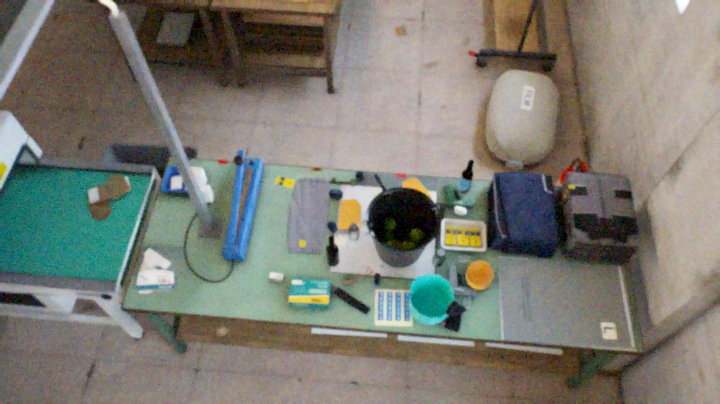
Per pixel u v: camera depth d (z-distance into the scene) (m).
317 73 3.958
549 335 2.414
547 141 3.636
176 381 3.050
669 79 2.774
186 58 4.001
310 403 2.994
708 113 2.409
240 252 2.534
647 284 2.581
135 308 2.475
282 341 2.941
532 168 3.771
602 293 2.512
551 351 2.911
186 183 2.330
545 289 2.521
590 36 3.957
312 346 2.929
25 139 2.747
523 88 3.802
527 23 3.857
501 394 3.021
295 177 2.830
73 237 2.652
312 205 2.742
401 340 2.946
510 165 3.661
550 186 2.680
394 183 2.813
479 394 3.021
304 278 2.551
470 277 2.477
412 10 4.556
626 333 2.419
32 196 2.767
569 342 2.398
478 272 2.472
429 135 3.909
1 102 4.049
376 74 4.198
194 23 4.183
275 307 2.480
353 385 3.043
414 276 2.556
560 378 3.065
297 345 2.931
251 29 3.877
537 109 3.712
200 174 2.332
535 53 4.101
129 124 3.949
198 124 3.951
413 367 3.094
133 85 4.135
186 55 4.016
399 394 3.020
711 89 2.399
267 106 4.037
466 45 4.356
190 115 3.992
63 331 3.189
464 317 2.460
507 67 4.240
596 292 2.515
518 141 3.620
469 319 2.455
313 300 2.434
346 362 3.106
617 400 3.007
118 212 2.723
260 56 4.013
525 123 3.657
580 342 2.399
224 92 4.103
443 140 3.888
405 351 2.917
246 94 4.094
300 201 2.753
